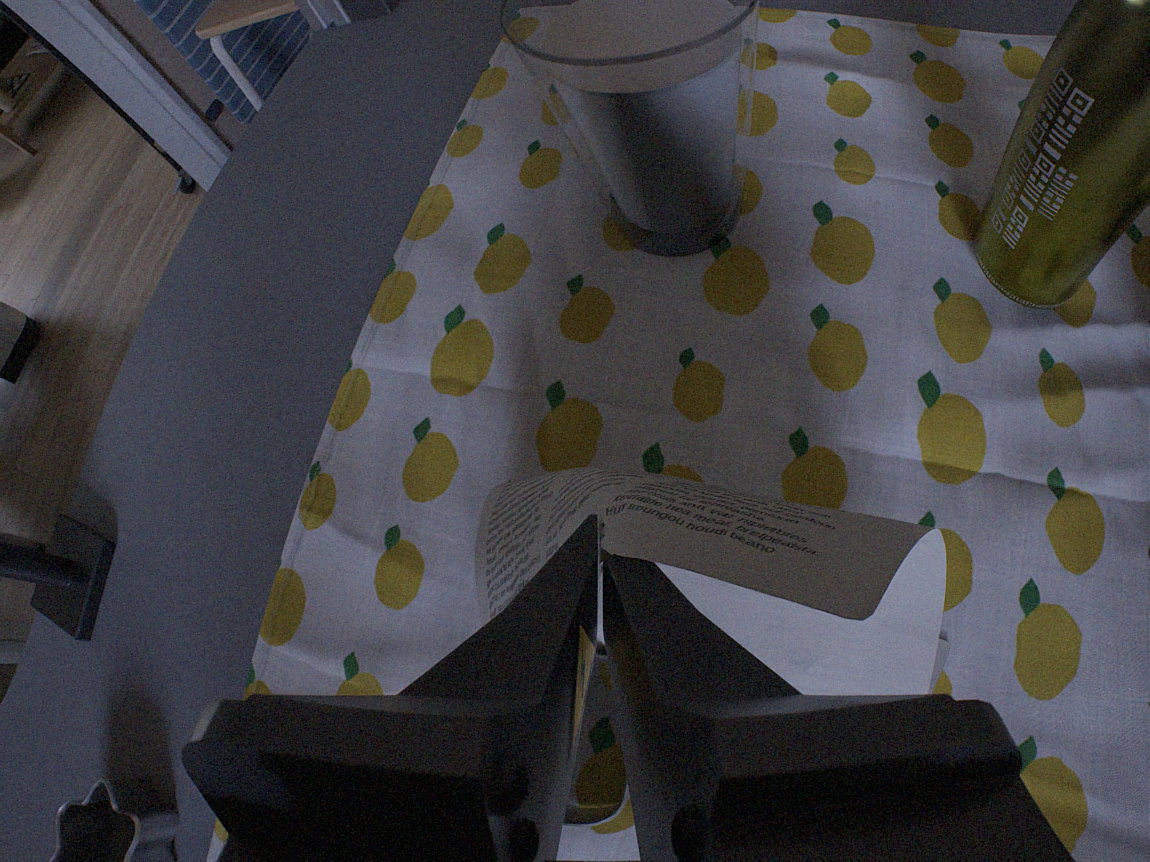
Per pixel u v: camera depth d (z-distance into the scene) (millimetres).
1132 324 211
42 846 256
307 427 297
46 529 1417
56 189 2138
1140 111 132
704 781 50
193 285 362
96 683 282
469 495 262
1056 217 175
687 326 264
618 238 287
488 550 203
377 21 422
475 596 247
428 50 385
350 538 269
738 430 243
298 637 260
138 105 1026
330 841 51
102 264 1761
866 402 234
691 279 271
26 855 257
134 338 364
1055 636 185
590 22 204
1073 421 207
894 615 161
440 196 326
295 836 52
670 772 65
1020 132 173
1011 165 184
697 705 63
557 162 313
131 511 313
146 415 335
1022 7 283
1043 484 204
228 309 343
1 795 274
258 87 1139
